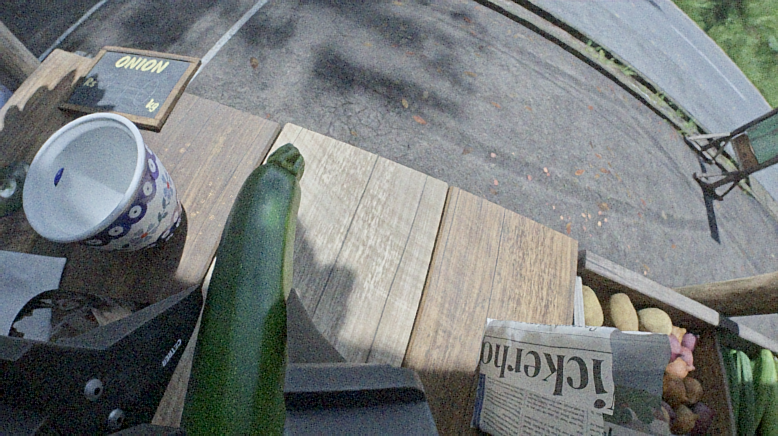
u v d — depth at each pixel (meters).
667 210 1.667
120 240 0.149
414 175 0.293
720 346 0.399
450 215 0.287
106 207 0.187
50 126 0.218
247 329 0.101
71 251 0.192
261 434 0.083
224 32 1.298
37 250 0.183
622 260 1.392
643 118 1.991
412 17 1.641
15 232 0.180
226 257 0.115
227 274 0.111
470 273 0.272
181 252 0.219
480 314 0.260
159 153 0.241
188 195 0.236
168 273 0.211
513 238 0.296
